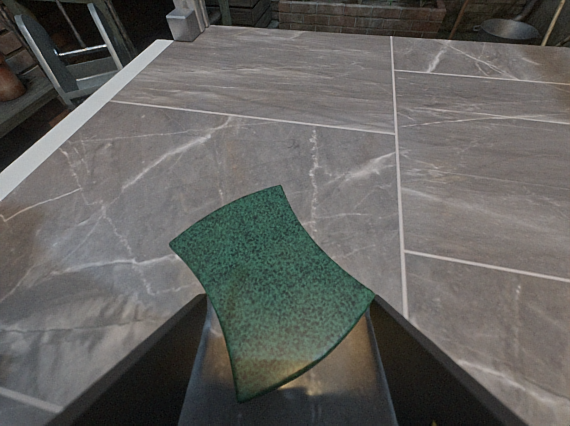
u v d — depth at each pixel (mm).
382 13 2084
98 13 821
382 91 237
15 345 120
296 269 110
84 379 111
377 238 148
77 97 843
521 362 111
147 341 71
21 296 133
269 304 101
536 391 105
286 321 98
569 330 118
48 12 1203
